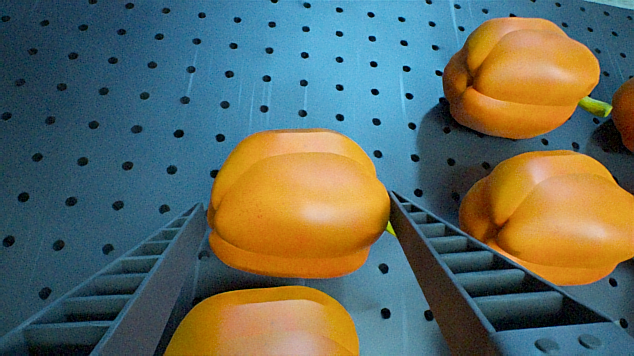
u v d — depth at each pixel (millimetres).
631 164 309
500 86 242
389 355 224
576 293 256
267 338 154
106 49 279
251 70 290
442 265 124
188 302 220
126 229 231
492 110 250
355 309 232
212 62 288
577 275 209
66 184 236
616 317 254
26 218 224
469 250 143
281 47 303
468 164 285
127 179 243
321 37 313
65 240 223
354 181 183
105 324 105
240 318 157
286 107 281
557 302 106
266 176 178
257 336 154
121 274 131
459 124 298
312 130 204
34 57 268
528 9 366
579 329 91
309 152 191
